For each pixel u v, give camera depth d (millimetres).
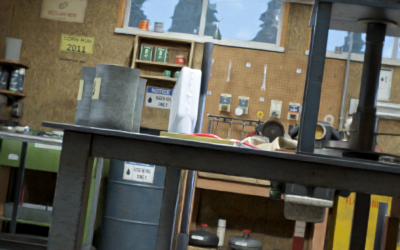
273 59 7033
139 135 1358
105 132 1363
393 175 1352
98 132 1364
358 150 1420
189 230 6469
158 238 2765
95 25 7213
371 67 1480
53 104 7199
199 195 6995
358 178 1356
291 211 4839
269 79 7025
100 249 6606
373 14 1436
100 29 7207
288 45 7052
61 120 7183
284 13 7074
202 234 6566
